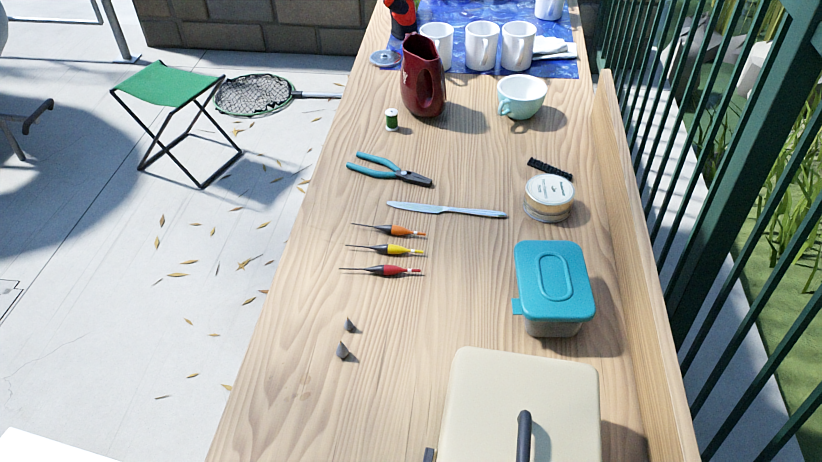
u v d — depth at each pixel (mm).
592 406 711
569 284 909
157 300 2049
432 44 1312
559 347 916
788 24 1145
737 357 1862
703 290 1491
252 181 2501
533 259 951
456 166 1236
